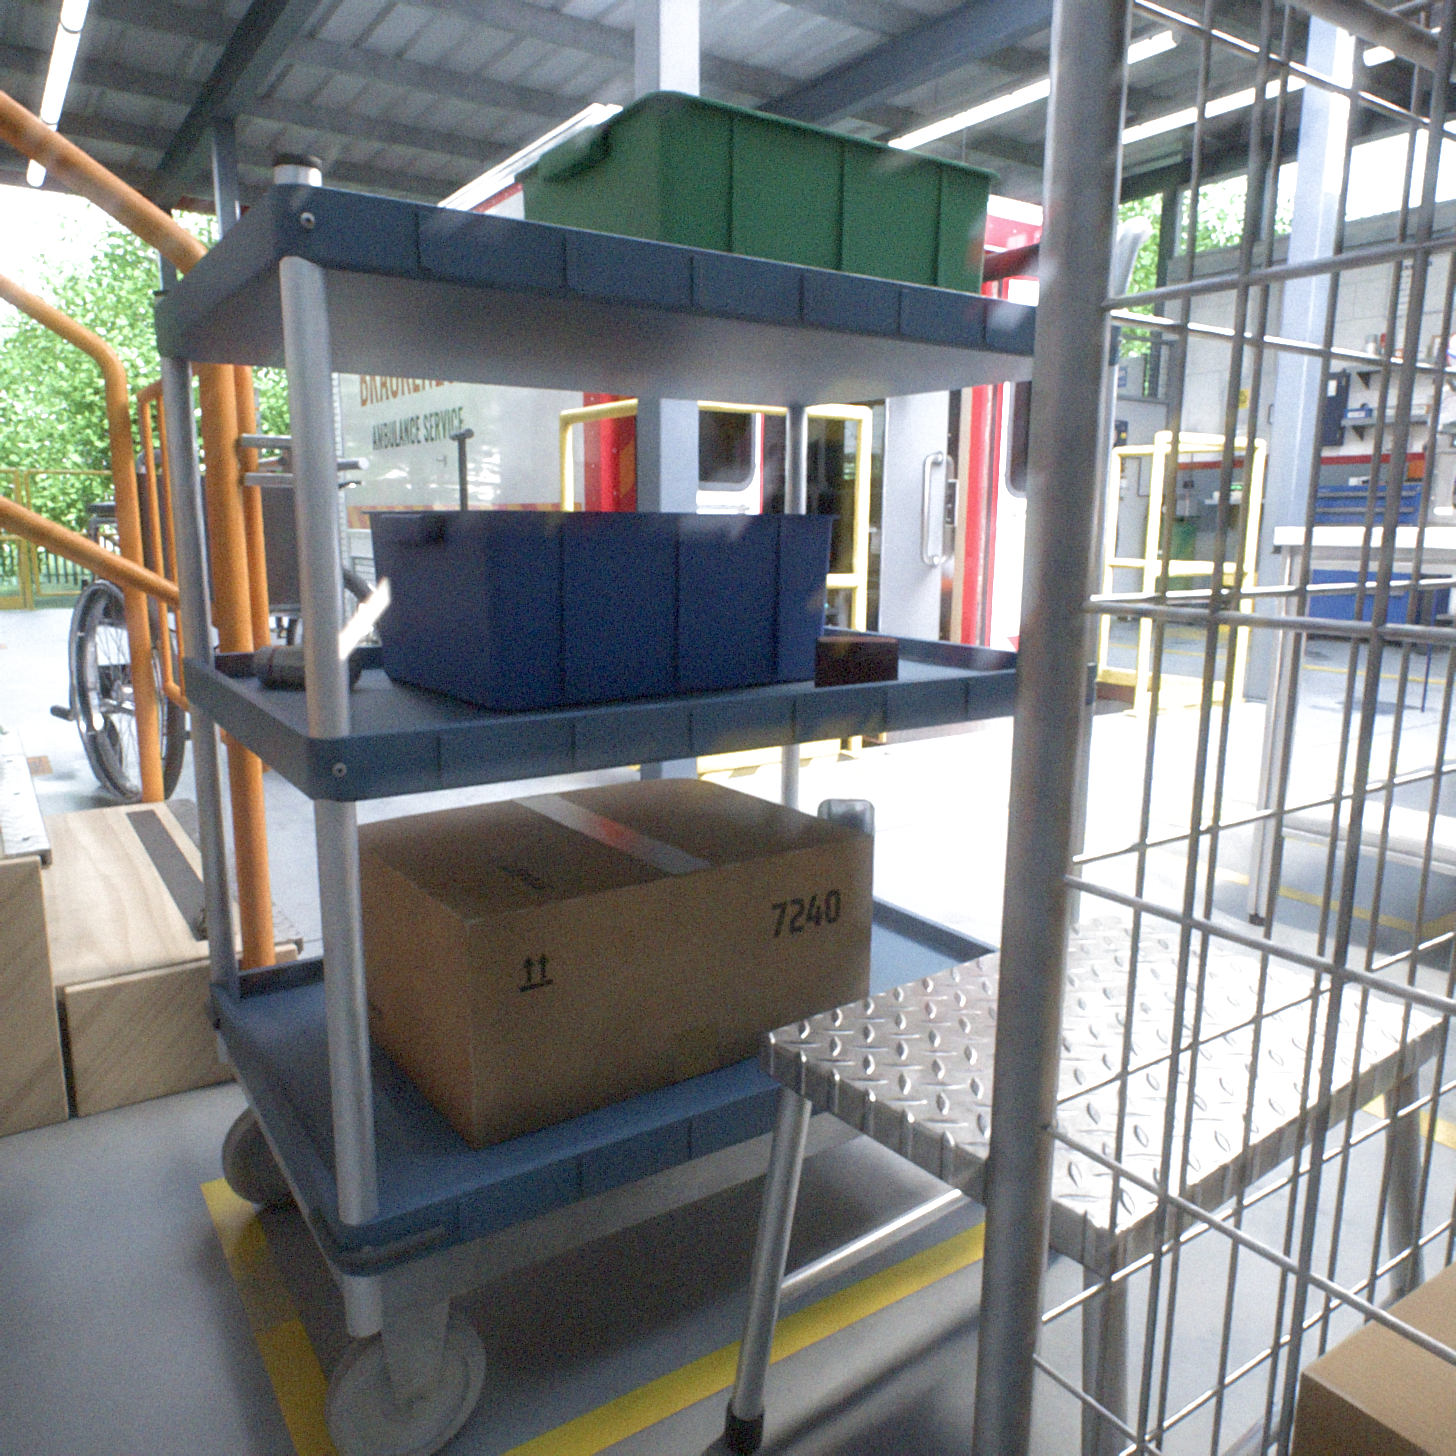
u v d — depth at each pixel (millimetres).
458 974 902
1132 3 364
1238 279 333
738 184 945
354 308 802
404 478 5431
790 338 918
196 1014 1445
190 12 6107
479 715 946
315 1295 1075
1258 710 4495
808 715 930
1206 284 341
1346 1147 601
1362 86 7052
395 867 1012
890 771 3346
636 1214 925
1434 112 286
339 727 719
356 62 6609
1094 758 3554
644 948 982
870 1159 1312
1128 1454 524
